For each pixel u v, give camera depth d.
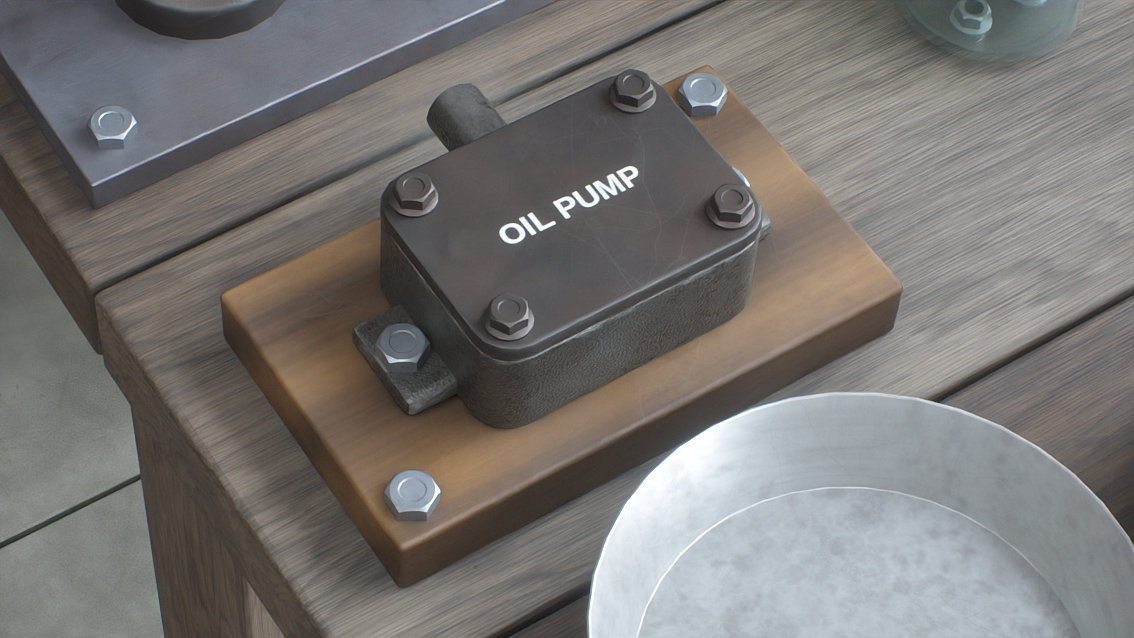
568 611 0.740
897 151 0.840
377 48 0.838
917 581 0.733
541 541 0.752
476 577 0.745
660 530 0.725
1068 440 0.780
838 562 0.735
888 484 0.748
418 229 0.737
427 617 0.737
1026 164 0.839
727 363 0.763
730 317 0.769
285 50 0.836
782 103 0.849
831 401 0.735
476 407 0.743
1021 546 0.739
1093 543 0.721
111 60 0.831
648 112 0.765
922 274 0.812
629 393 0.756
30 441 1.782
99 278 0.798
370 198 0.819
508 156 0.753
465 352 0.730
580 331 0.726
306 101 0.832
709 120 0.814
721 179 0.752
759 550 0.736
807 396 0.733
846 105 0.849
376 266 0.777
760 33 0.865
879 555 0.737
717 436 0.728
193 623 1.135
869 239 0.819
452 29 0.848
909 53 0.863
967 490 0.742
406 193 0.736
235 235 0.809
